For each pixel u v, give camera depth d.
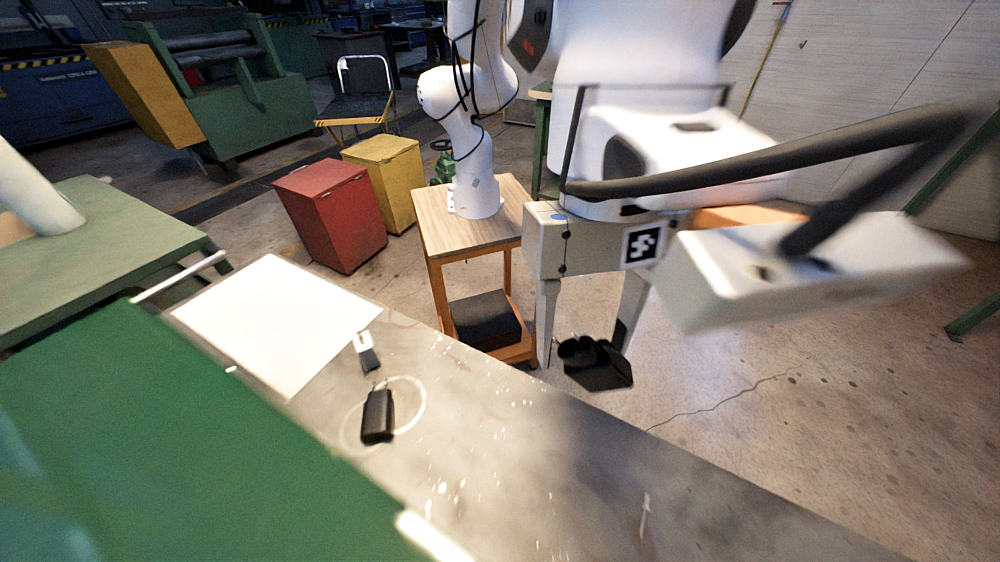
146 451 0.228
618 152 0.146
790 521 0.368
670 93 0.147
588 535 0.360
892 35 1.815
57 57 3.260
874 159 2.144
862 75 1.954
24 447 0.231
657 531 0.362
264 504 0.204
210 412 0.248
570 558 0.346
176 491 0.210
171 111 2.542
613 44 0.146
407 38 8.017
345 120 2.153
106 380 0.269
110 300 0.841
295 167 3.060
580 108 0.156
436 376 0.507
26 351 0.292
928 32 1.752
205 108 2.718
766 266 0.091
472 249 0.872
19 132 3.190
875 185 0.074
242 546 0.189
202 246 0.820
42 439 0.235
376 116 2.175
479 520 0.371
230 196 2.655
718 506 0.379
